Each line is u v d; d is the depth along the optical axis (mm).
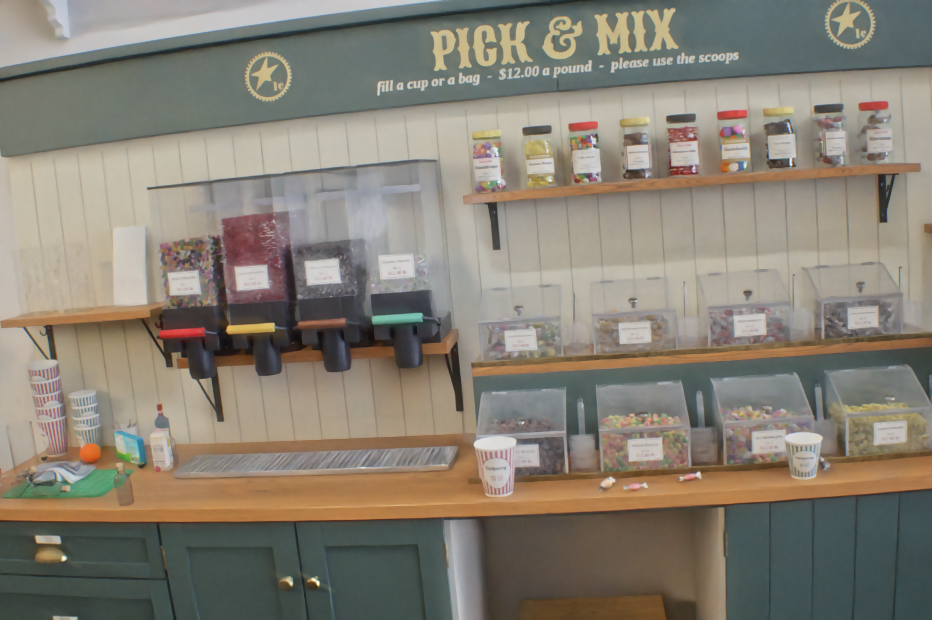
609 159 2320
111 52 2391
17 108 2480
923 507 1826
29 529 2128
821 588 1883
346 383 2508
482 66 2291
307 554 2031
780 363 2136
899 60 2146
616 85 2255
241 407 2562
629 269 2356
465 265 2413
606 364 2193
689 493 1880
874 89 2200
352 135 2400
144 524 2078
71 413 2643
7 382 2693
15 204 2565
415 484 2099
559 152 2334
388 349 2269
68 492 2212
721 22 2194
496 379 2235
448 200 2392
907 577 1854
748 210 2292
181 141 2466
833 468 1918
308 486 2146
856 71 2199
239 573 2072
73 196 2535
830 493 1840
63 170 2527
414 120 2372
